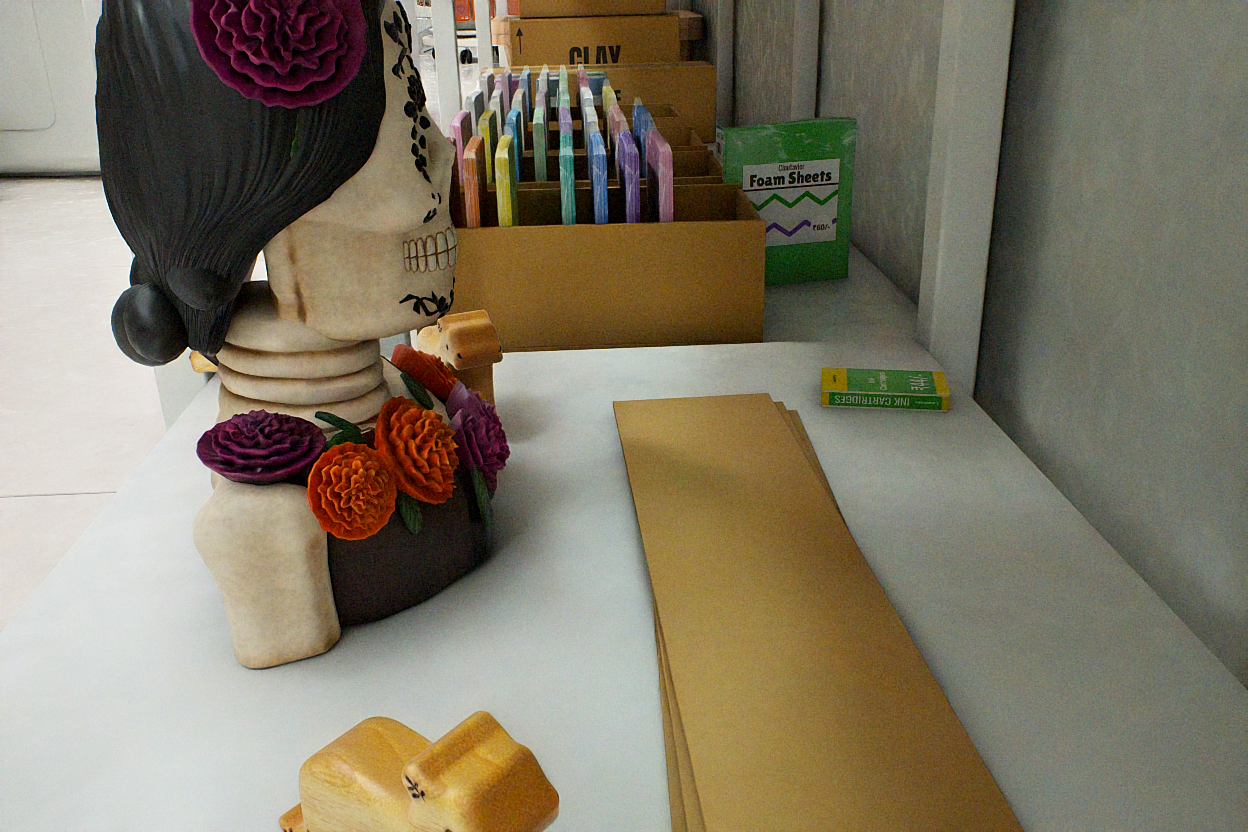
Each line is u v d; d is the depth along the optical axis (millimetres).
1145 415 591
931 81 913
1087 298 652
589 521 541
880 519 536
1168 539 573
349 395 471
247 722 403
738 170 977
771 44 1603
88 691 423
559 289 847
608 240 833
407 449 456
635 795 363
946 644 438
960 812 340
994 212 789
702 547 496
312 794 309
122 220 416
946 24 700
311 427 447
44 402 1155
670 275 845
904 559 500
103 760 386
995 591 473
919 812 340
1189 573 555
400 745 310
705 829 337
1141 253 589
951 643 438
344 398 470
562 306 852
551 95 1586
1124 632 443
